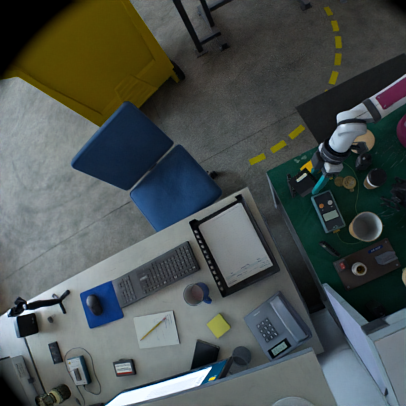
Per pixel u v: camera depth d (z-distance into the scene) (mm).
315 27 1800
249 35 1925
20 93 2588
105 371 1108
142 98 1829
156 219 1431
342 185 933
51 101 2402
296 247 1685
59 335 1191
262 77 1861
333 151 555
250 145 1830
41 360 1212
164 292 1073
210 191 1374
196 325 1026
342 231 920
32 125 2439
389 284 863
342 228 921
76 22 1107
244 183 1813
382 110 447
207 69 1980
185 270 1034
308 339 841
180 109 1999
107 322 1123
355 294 888
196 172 1404
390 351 330
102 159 1170
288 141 1767
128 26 1340
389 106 440
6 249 2358
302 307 937
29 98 2518
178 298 1056
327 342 1006
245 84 1888
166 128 2012
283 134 1780
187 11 2103
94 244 2071
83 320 1161
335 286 907
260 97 1848
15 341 1275
